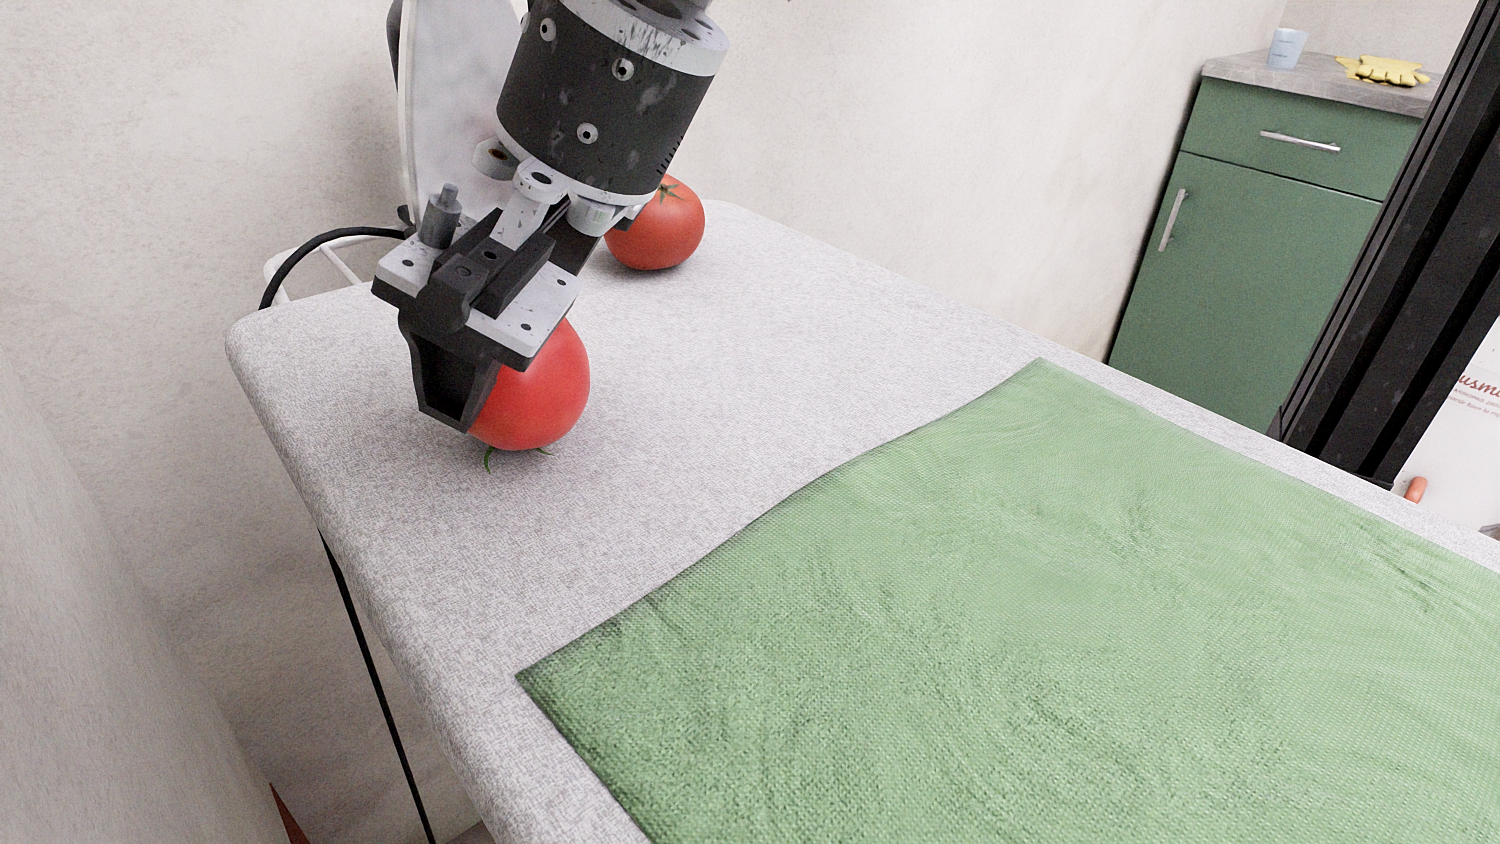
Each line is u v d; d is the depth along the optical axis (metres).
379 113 0.566
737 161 0.819
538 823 0.192
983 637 0.245
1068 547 0.281
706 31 0.223
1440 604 0.261
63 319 0.492
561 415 0.290
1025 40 1.063
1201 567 0.274
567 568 0.265
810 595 0.257
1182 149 1.550
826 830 0.192
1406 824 0.195
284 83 0.516
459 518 0.284
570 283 0.233
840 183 0.944
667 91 0.213
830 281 0.470
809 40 0.807
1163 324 1.713
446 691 0.224
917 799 0.199
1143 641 0.245
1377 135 1.296
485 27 0.444
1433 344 0.400
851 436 0.335
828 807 0.197
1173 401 0.368
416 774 0.921
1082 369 0.391
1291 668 0.237
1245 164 1.472
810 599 0.256
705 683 0.227
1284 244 1.470
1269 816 0.197
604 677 0.227
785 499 0.298
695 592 0.257
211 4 0.470
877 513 0.293
